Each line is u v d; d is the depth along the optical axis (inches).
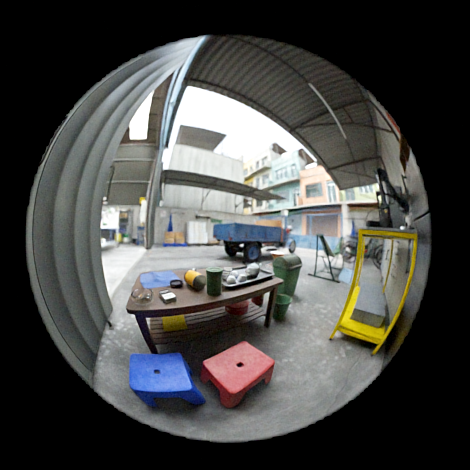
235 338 27.25
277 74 20.87
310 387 7.31
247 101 49.07
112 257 89.06
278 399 7.07
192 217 263.46
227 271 33.86
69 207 9.17
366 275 55.48
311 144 81.17
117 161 163.74
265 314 32.70
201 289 24.66
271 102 46.76
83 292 12.39
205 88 36.76
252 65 17.24
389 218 11.82
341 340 16.69
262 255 159.30
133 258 99.17
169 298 18.06
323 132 59.65
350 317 18.70
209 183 230.87
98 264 22.73
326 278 64.83
